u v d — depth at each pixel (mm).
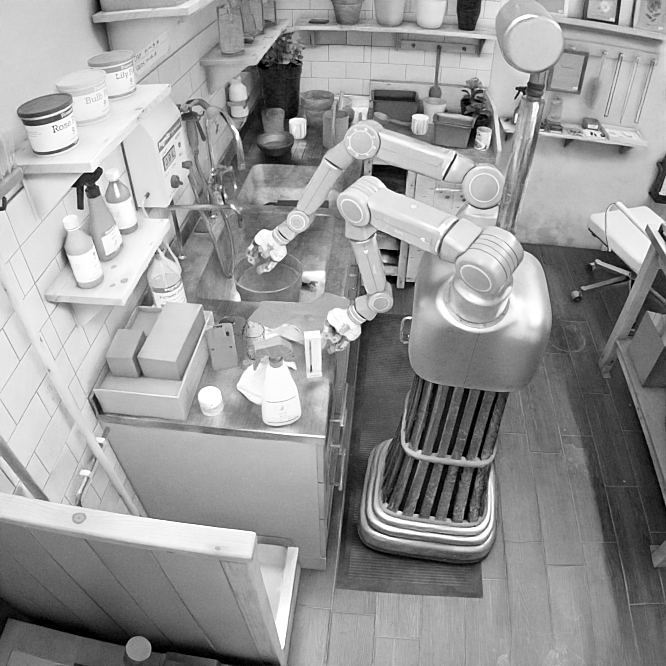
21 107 921
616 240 2846
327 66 2975
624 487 2267
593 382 2729
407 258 3245
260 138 2675
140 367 1462
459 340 1296
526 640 1811
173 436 1494
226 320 1736
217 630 911
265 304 1793
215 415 1468
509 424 2543
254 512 1756
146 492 1752
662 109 2870
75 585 845
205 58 2045
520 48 899
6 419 1062
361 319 1516
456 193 2786
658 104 2854
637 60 2685
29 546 744
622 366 2563
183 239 2041
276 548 1859
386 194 1231
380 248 3182
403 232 1206
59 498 1284
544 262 3497
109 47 1341
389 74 2971
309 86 3070
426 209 1185
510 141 3171
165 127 1533
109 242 1242
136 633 1020
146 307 1645
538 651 1778
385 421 2561
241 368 1594
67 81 1023
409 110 2892
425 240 1176
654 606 1861
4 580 913
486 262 1077
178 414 1434
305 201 1535
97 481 1491
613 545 2068
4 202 856
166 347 1427
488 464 1705
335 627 1873
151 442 1530
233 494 1686
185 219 2070
